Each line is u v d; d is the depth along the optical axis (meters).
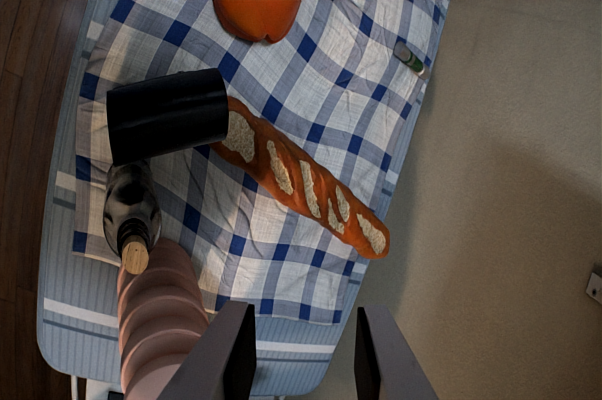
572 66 0.289
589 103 0.268
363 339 0.086
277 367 0.389
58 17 0.813
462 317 0.368
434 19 0.359
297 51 0.292
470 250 0.378
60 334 0.252
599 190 0.249
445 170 0.429
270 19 0.209
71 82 0.212
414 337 0.417
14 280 0.929
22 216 0.904
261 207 0.319
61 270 0.241
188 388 0.065
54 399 1.108
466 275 0.376
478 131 0.395
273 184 0.289
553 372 0.258
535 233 0.310
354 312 0.512
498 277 0.340
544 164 0.312
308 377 0.421
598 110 0.257
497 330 0.326
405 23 0.341
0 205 0.849
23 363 1.004
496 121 0.375
